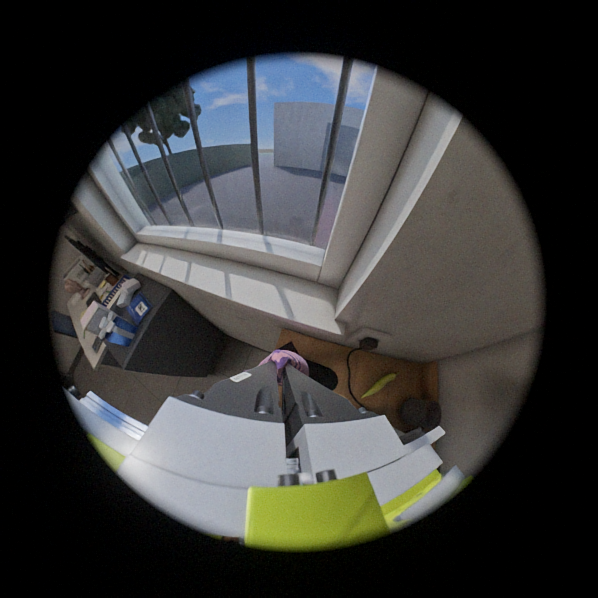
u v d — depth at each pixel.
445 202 0.062
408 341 0.277
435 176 0.052
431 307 0.162
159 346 0.477
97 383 0.629
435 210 0.072
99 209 0.189
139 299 0.444
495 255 0.062
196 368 0.796
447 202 0.061
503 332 0.119
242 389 0.053
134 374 0.851
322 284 0.343
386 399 0.325
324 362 0.383
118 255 0.438
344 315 0.263
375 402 0.322
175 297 0.539
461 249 0.082
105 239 0.312
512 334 0.108
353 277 0.229
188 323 0.667
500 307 0.094
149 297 0.472
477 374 0.180
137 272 0.565
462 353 0.242
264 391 0.058
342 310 0.250
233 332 0.898
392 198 0.119
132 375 0.839
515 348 0.103
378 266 0.145
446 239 0.084
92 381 0.609
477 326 0.145
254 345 1.118
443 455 0.151
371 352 0.415
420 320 0.197
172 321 0.546
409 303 0.175
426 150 0.052
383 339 0.276
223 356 1.147
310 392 0.065
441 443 0.178
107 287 0.580
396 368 0.378
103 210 0.205
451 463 0.118
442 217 0.072
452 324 0.171
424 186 0.063
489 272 0.077
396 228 0.106
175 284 0.448
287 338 0.414
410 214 0.085
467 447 0.111
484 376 0.159
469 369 0.209
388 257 0.130
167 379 0.929
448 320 0.168
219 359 1.127
